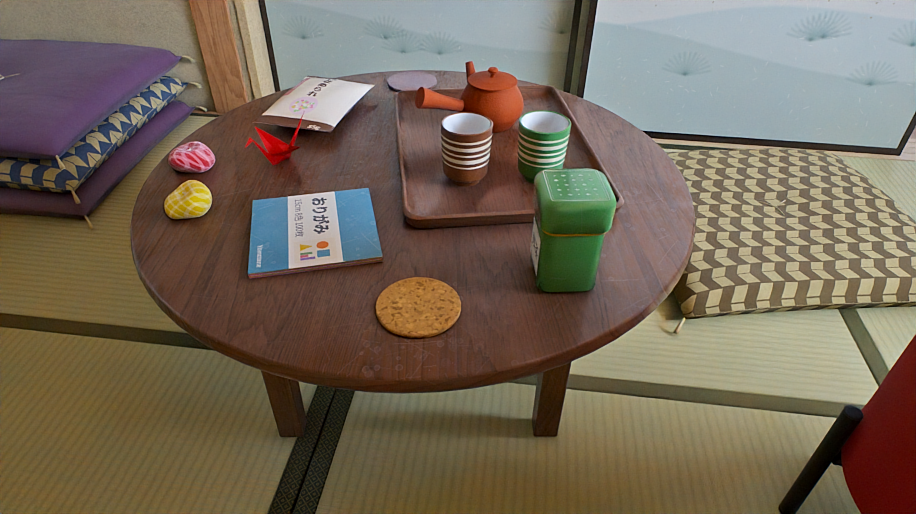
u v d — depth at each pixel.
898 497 0.603
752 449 0.895
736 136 1.617
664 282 0.676
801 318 1.113
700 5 1.429
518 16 1.563
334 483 0.846
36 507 0.814
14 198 1.311
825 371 1.014
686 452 0.890
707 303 1.079
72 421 0.922
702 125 1.611
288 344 0.598
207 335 0.608
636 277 0.683
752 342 1.064
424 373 0.571
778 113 1.564
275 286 0.665
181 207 0.749
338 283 0.670
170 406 0.946
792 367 1.020
